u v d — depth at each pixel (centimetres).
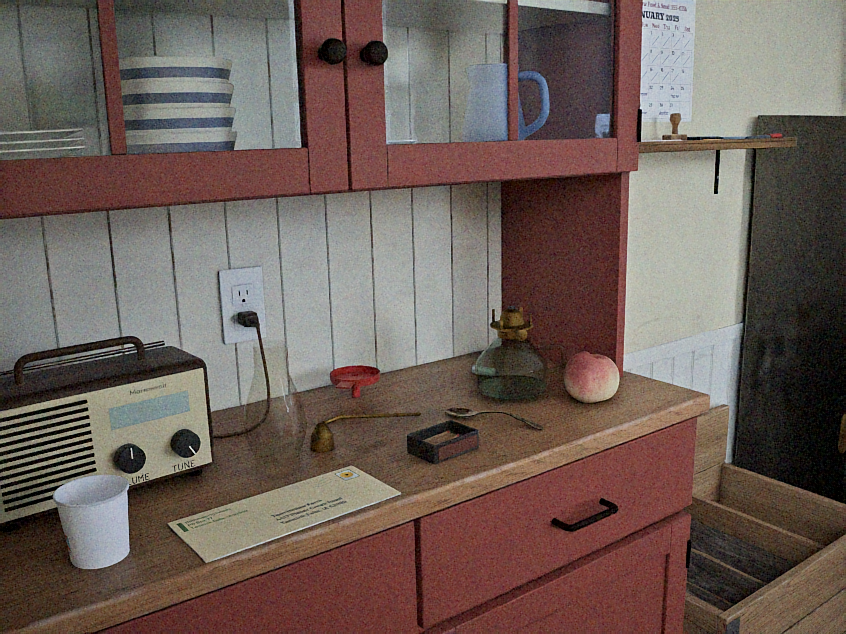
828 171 217.6
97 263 108.1
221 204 117.1
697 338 197.5
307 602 86.4
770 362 216.0
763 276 206.5
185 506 90.4
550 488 106.9
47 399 84.5
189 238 115.2
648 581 126.0
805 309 222.6
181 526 85.4
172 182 81.9
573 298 138.1
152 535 83.8
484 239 148.4
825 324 231.2
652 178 178.0
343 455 104.1
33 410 83.4
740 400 210.3
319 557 86.3
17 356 104.0
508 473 100.1
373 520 88.6
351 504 89.8
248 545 81.1
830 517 186.2
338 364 134.1
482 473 97.8
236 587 80.8
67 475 86.7
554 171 113.8
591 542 114.3
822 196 217.9
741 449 214.8
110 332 110.7
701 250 193.6
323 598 87.6
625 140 121.6
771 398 219.7
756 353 210.9
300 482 95.9
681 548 128.8
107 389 88.3
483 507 99.9
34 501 84.7
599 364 118.7
